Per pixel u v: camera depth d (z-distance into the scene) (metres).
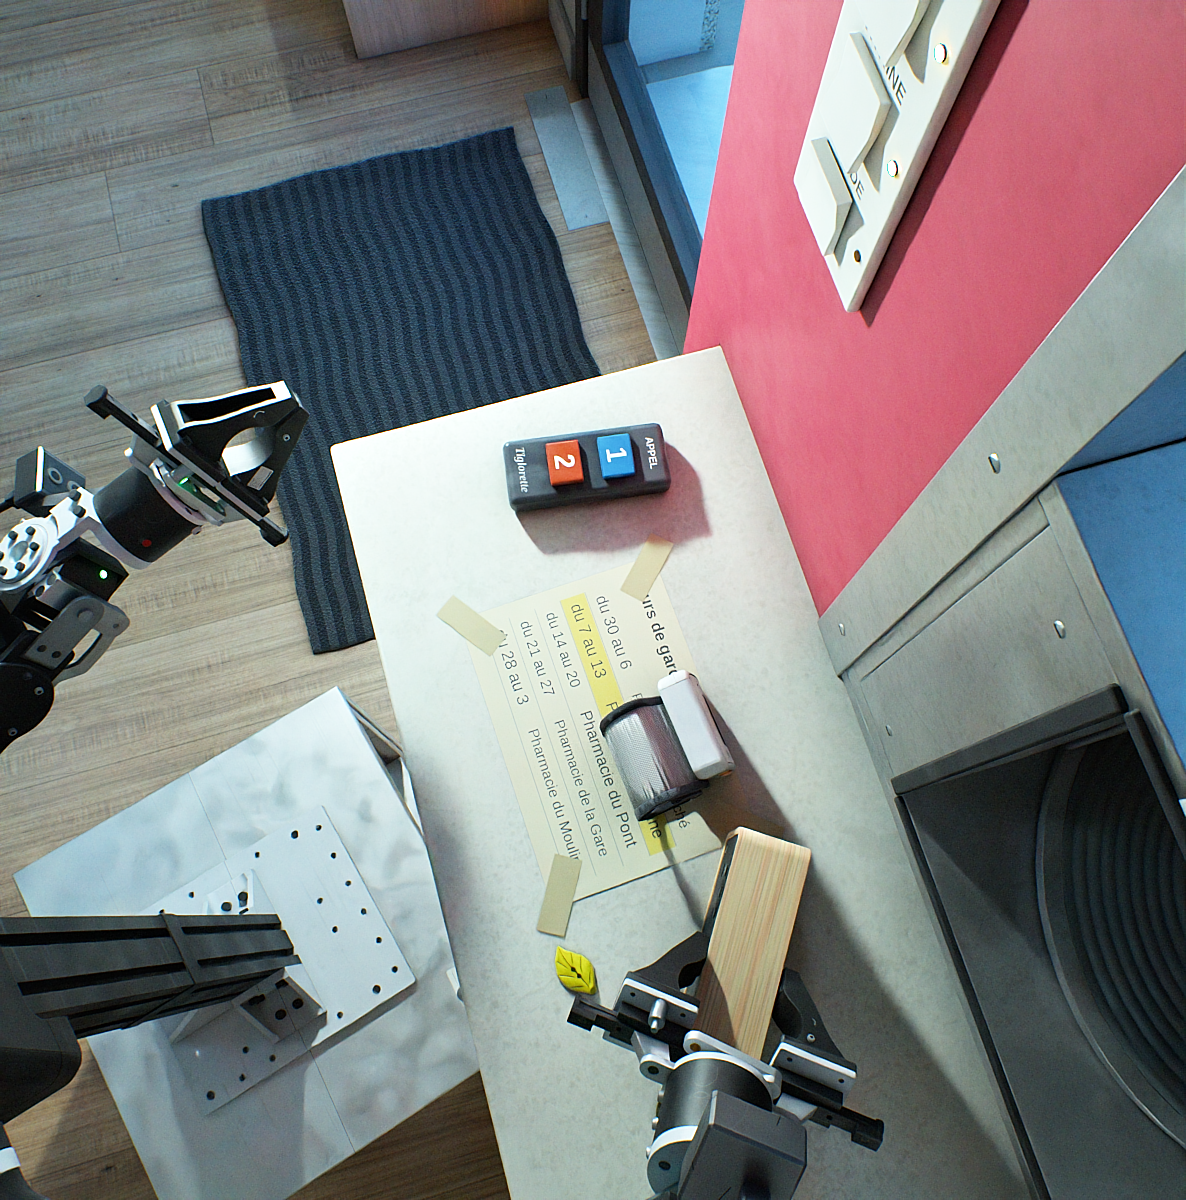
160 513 0.663
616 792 0.715
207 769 1.188
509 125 2.007
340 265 1.908
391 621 0.746
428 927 1.144
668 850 0.704
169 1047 1.106
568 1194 0.646
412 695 0.732
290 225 1.930
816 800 0.716
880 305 0.513
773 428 0.737
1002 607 0.473
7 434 1.811
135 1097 1.092
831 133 0.474
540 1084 0.663
